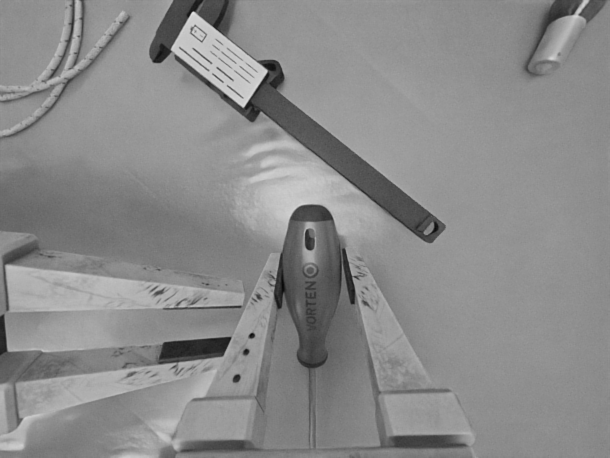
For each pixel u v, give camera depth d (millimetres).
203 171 167
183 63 145
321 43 148
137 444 206
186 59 141
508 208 149
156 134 167
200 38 139
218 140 163
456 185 150
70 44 165
